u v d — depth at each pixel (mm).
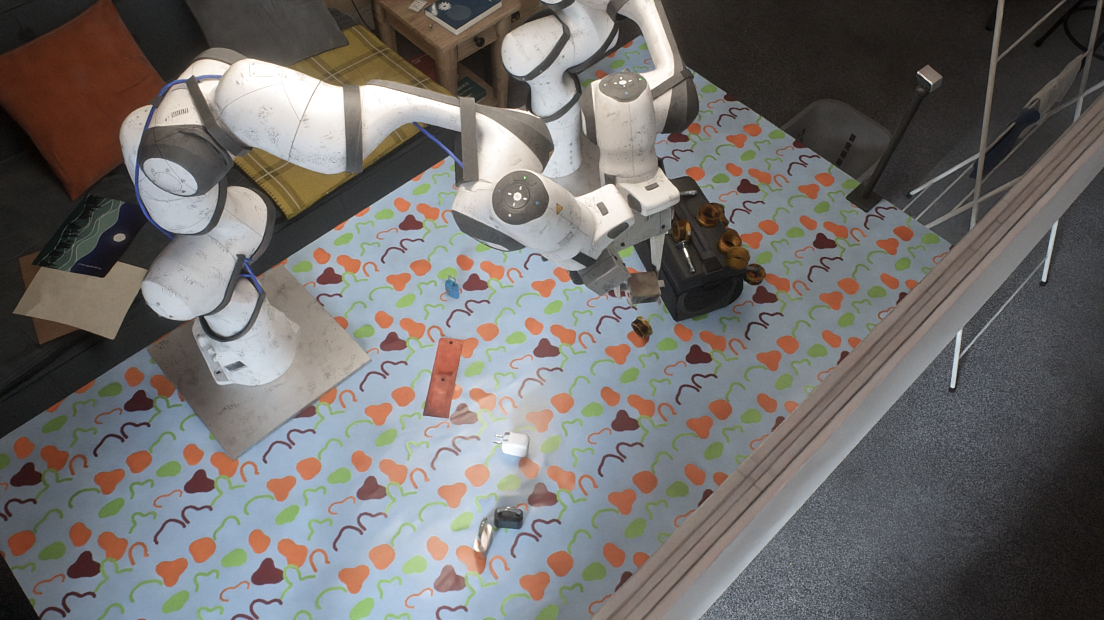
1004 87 3470
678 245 1605
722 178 1962
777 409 1623
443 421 1582
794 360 1687
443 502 1492
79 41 2336
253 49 2576
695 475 1539
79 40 2336
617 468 1541
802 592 2267
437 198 1894
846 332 1730
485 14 2723
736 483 485
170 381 1608
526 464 1539
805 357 1692
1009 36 3663
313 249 1800
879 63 3527
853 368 537
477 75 3392
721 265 1598
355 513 1475
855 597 2265
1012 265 1261
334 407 1590
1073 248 2991
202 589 1392
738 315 1744
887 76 3482
